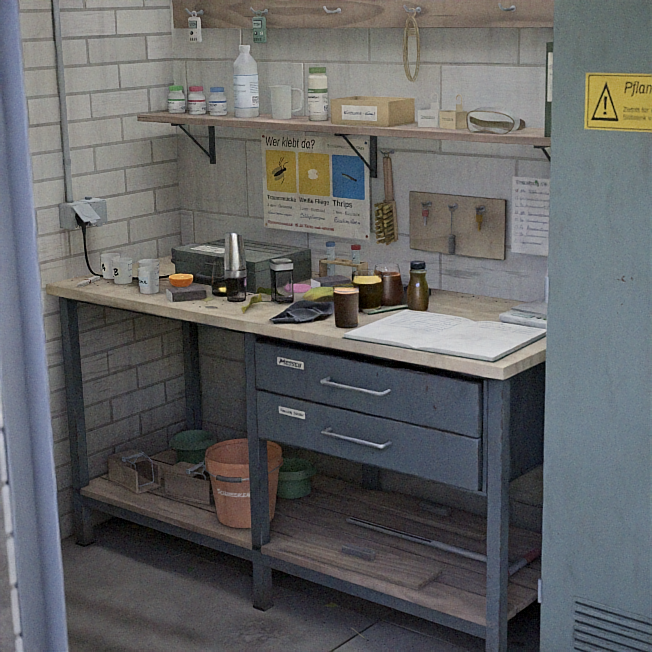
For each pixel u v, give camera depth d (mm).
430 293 3666
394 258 3867
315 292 3653
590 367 2923
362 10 3695
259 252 3850
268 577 3657
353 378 3252
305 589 3795
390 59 3730
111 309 4209
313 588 3801
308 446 3398
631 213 2783
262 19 3877
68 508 4182
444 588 3336
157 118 4042
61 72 3886
